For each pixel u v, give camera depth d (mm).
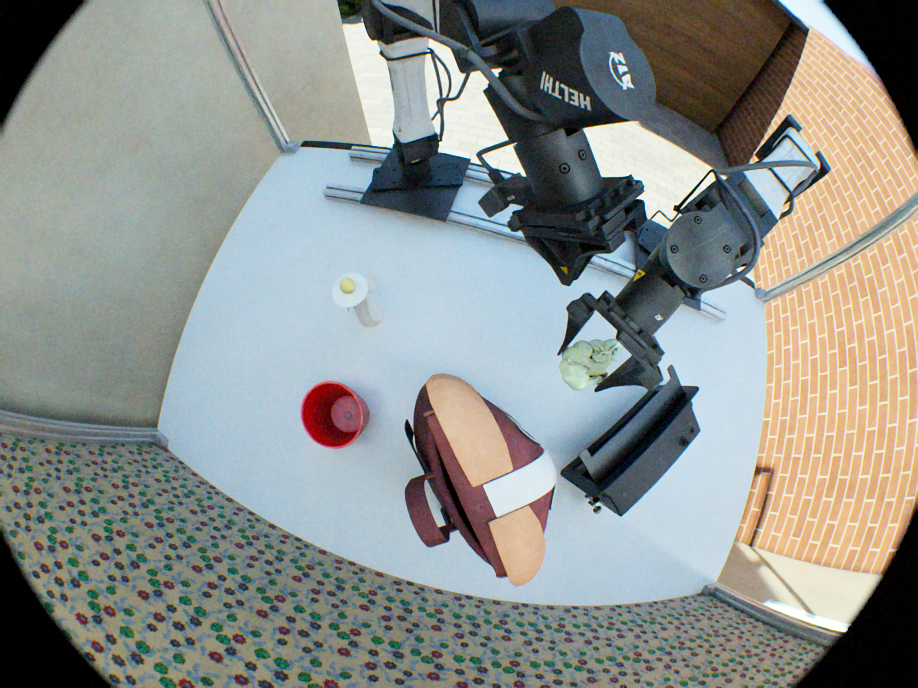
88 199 276
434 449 269
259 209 643
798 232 1135
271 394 529
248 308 574
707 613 289
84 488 165
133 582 114
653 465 400
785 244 1290
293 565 360
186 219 628
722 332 574
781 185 156
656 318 244
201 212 676
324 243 614
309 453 503
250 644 152
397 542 464
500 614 379
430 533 219
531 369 550
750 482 470
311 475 492
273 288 586
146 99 301
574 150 173
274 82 683
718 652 144
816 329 947
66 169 174
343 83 1022
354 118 1249
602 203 185
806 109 691
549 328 571
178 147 486
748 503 1109
